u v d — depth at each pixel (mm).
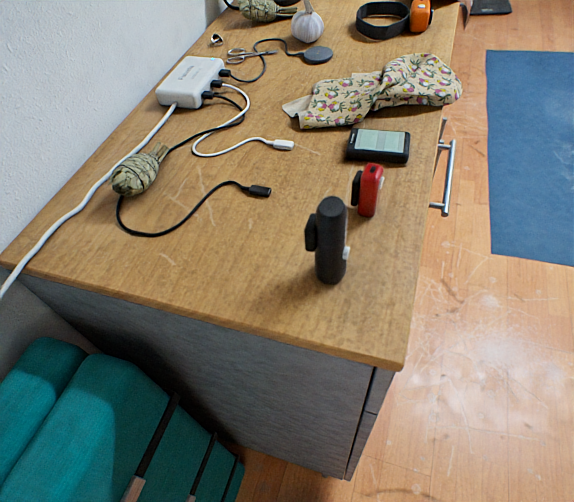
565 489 1011
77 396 440
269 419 668
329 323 357
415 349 1266
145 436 509
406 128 516
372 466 1077
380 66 615
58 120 501
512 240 1483
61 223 461
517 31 2424
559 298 1329
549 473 1034
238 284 391
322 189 461
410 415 1147
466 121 1943
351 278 384
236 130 545
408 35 667
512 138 1830
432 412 1147
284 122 547
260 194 459
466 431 1109
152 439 525
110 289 402
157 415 529
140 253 426
